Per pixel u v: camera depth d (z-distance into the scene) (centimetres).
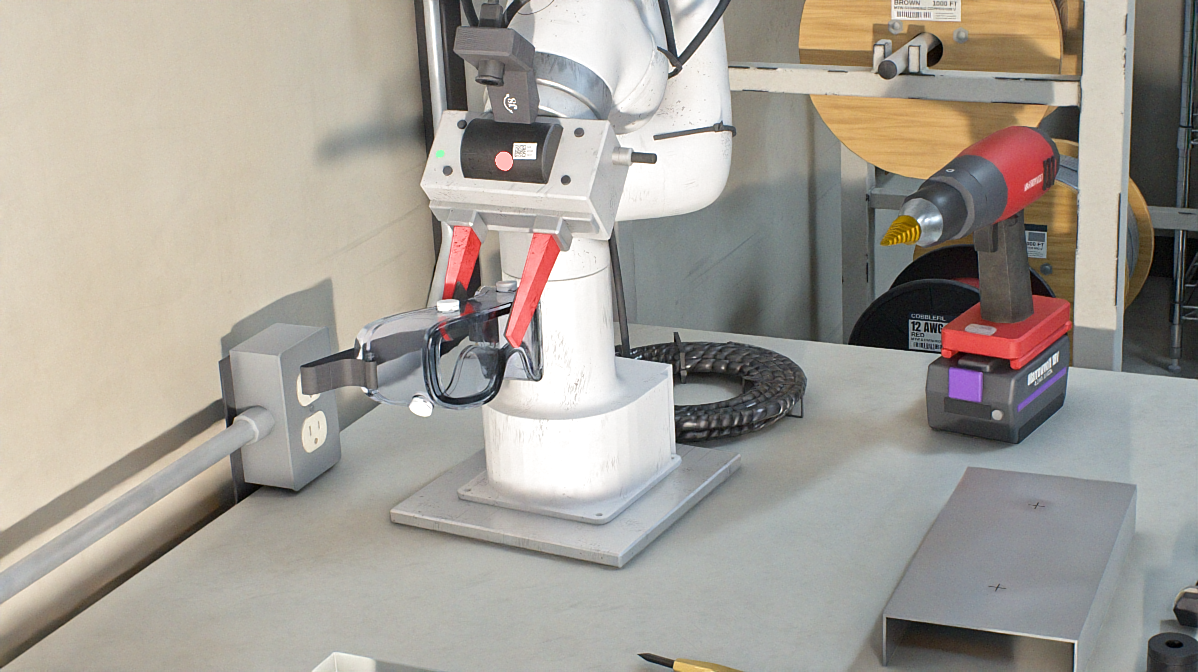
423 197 188.3
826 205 300.2
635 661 128.6
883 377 173.9
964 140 200.9
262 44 161.9
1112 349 190.1
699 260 254.7
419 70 185.3
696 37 133.4
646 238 238.3
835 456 158.2
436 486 153.8
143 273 150.5
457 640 132.5
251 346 154.5
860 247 290.8
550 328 145.2
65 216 141.7
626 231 210.0
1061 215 242.4
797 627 131.8
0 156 135.0
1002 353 157.5
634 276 213.0
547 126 118.1
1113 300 188.5
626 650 130.1
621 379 152.0
